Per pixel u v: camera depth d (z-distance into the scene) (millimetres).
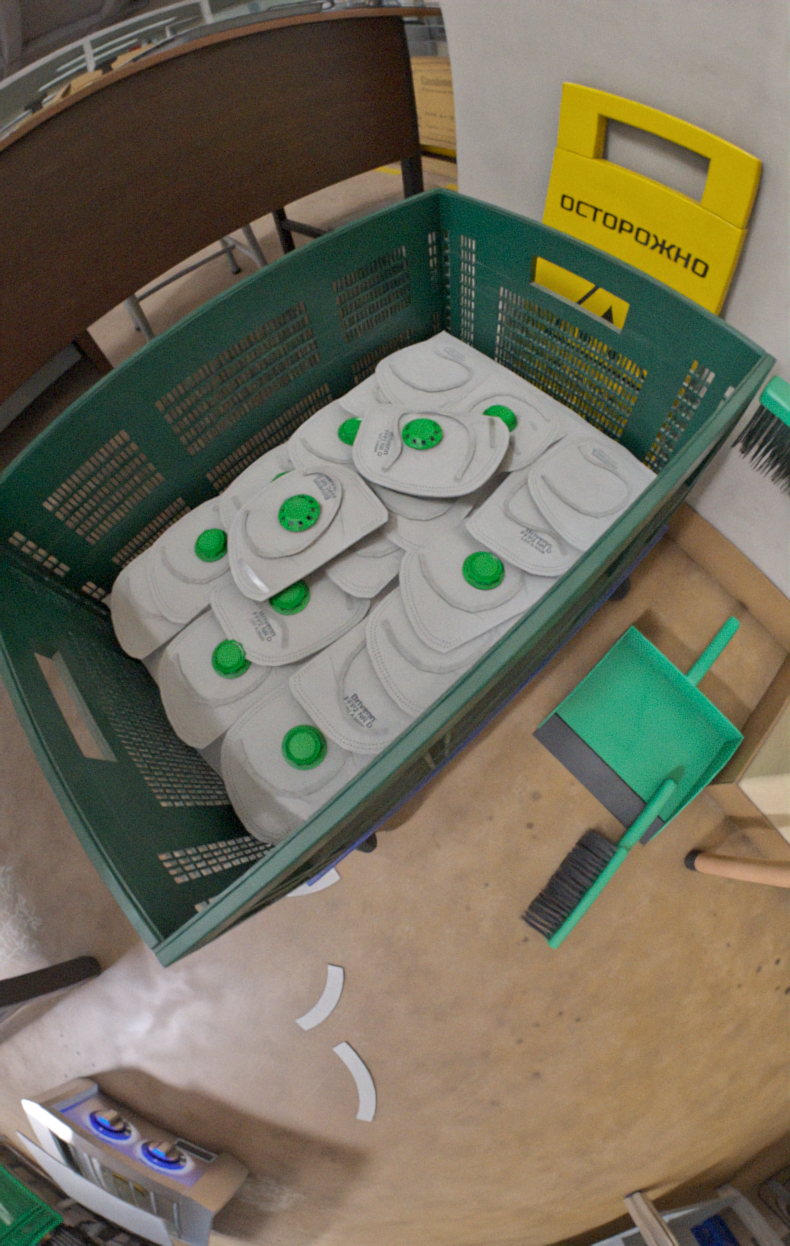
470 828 620
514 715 663
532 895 582
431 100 939
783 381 358
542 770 635
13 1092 446
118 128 239
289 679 418
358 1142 465
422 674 411
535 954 555
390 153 479
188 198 380
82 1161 283
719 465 545
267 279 372
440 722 226
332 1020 546
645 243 364
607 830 598
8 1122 354
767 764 477
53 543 408
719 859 487
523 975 546
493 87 308
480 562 434
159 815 305
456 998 545
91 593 492
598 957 542
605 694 654
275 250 1114
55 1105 355
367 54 295
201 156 341
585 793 618
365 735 400
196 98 260
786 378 374
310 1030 543
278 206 463
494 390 516
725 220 273
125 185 315
